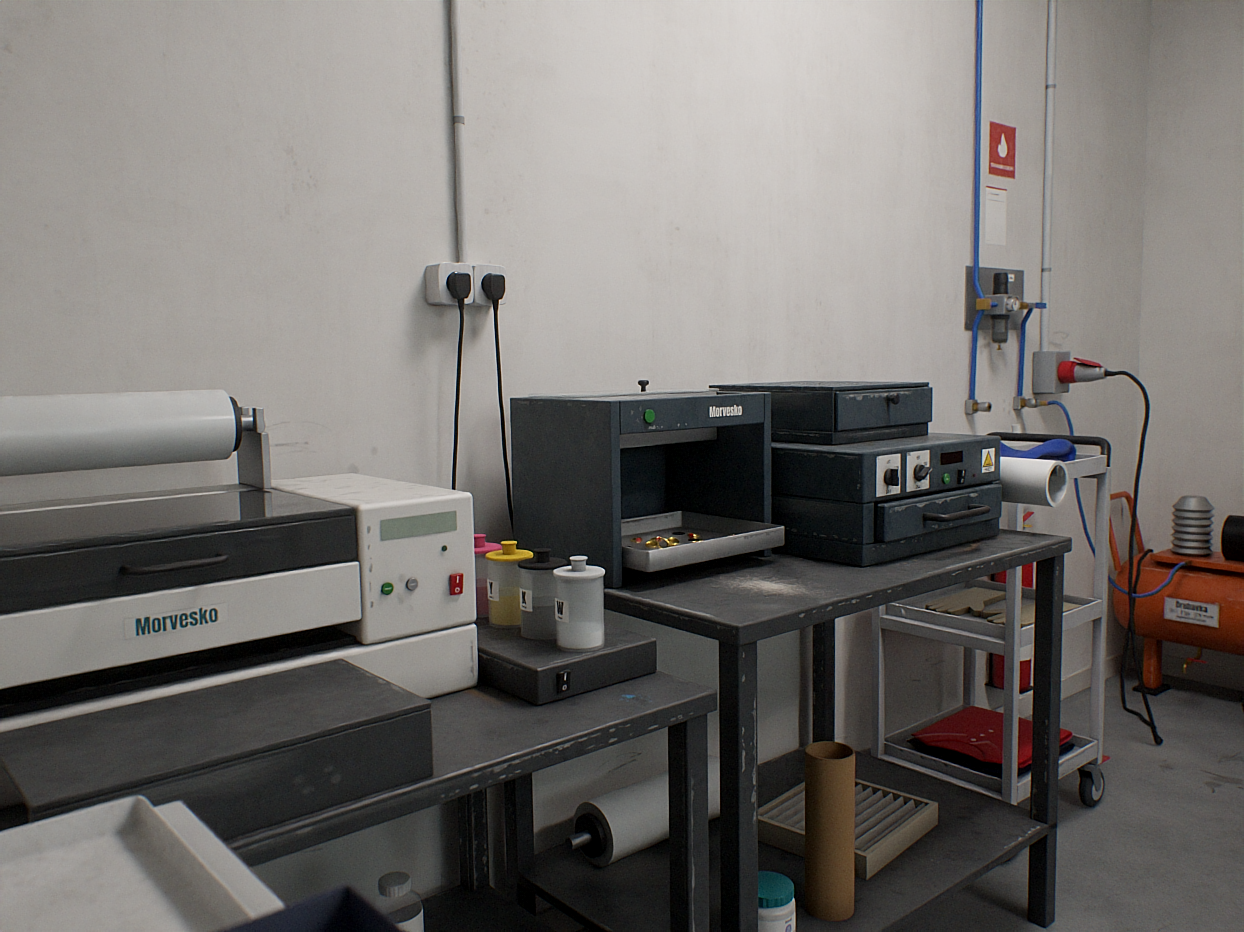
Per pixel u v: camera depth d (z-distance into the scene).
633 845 1.900
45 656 1.048
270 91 1.583
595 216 2.014
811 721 2.564
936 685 2.930
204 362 1.544
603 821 1.882
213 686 1.157
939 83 2.747
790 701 2.505
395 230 1.735
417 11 1.736
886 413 1.952
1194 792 2.689
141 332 1.484
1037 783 2.054
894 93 2.620
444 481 1.830
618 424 1.608
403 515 1.305
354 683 1.159
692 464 1.981
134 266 1.472
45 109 1.386
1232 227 3.401
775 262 2.366
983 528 2.000
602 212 2.024
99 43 1.424
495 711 1.301
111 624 1.087
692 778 1.366
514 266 1.897
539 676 1.313
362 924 0.511
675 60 2.124
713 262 2.235
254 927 0.492
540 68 1.906
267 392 1.610
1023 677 3.028
